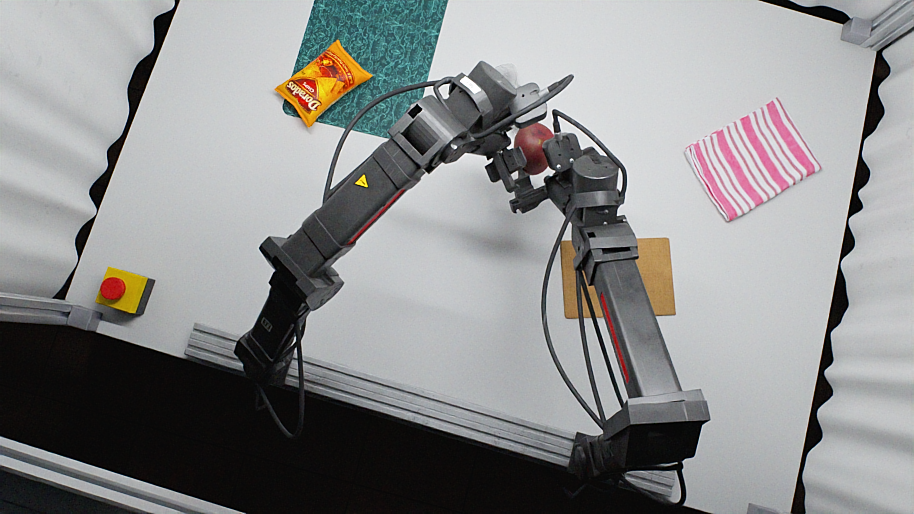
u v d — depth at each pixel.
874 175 1.202
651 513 1.813
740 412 1.141
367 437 1.833
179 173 1.193
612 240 0.804
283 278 0.797
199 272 1.165
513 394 1.140
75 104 1.050
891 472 0.936
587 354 0.824
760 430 1.137
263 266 1.169
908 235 1.050
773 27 1.261
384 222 1.185
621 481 1.090
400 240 1.180
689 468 1.125
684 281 1.177
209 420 1.833
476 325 1.158
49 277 1.106
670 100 1.233
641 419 0.672
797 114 1.233
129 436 1.821
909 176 1.075
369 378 1.110
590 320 1.163
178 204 1.184
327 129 1.212
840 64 1.252
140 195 1.186
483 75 0.742
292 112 1.215
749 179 1.199
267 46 1.236
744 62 1.248
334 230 0.725
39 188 1.015
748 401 1.145
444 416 1.102
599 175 0.821
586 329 1.160
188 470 1.810
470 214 1.190
